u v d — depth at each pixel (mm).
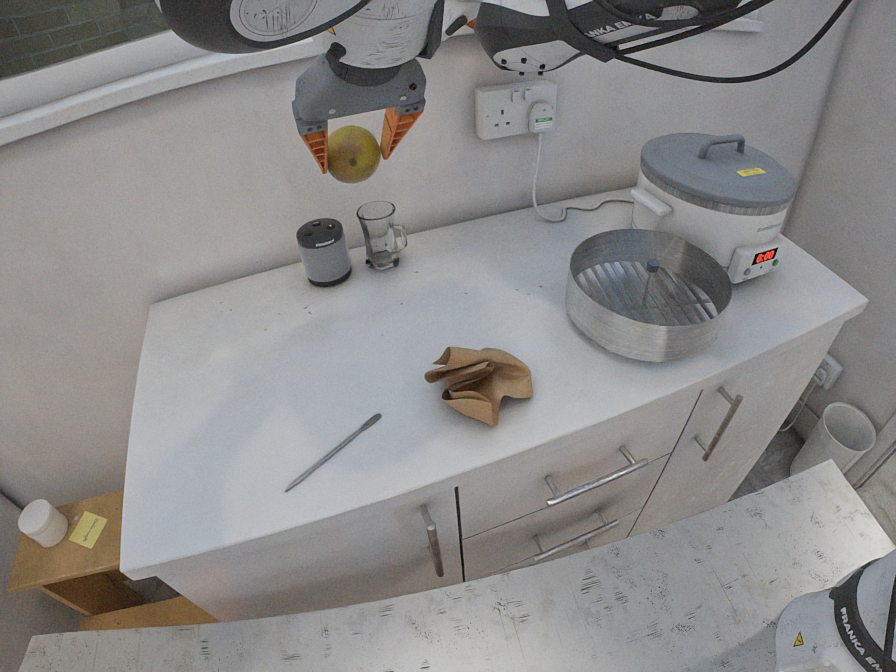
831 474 593
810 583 486
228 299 808
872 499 1292
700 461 900
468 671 466
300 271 856
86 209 684
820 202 1234
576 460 675
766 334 675
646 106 940
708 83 949
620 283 782
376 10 249
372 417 604
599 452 687
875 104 971
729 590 500
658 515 1029
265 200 802
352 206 869
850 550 506
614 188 1054
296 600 671
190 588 556
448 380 637
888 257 1063
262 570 580
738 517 569
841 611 359
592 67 845
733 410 687
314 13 203
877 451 1202
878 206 1052
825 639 370
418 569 734
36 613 911
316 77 343
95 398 911
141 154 671
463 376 625
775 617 465
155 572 474
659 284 738
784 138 1139
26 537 849
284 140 749
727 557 531
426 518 587
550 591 528
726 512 577
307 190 819
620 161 1011
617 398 607
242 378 667
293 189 808
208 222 786
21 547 831
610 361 655
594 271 770
